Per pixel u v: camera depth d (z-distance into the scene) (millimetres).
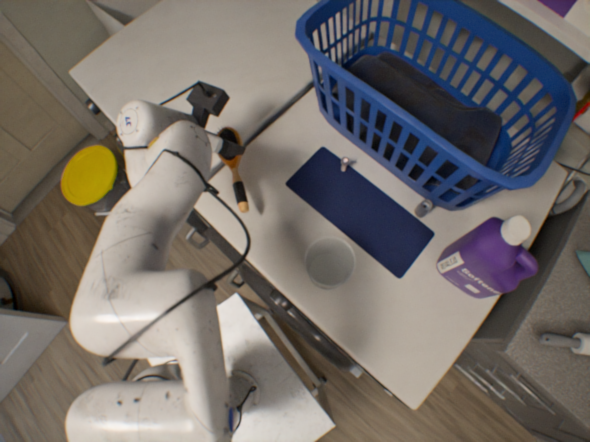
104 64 949
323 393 1122
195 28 977
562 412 784
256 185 784
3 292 1579
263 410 789
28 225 1839
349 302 689
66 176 1512
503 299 929
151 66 930
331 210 756
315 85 729
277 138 825
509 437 1365
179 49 948
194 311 281
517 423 1386
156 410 272
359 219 747
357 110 653
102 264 301
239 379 778
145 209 367
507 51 628
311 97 864
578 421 643
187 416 269
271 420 780
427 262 710
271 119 872
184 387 295
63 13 1290
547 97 841
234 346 846
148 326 265
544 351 695
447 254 647
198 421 263
